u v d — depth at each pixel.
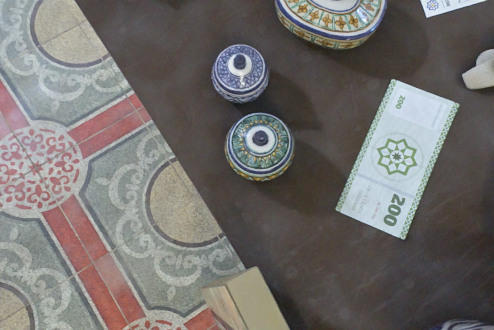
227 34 0.531
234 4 0.538
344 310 0.474
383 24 0.531
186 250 1.422
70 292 1.403
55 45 1.551
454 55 0.523
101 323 1.386
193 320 1.384
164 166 1.472
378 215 0.490
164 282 1.405
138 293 1.400
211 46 0.529
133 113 1.506
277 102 0.516
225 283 0.397
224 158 0.504
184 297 1.396
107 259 1.420
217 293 0.564
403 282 0.478
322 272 0.481
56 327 1.386
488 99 0.513
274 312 0.390
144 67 0.525
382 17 0.494
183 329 1.380
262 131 0.436
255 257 0.484
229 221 0.491
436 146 0.503
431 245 0.485
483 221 0.489
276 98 0.516
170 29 0.533
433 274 0.479
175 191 1.456
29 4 1.578
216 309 0.825
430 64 0.521
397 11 0.534
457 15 0.532
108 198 1.455
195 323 1.382
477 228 0.488
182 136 0.509
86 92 1.521
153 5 0.539
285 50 0.527
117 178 1.466
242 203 0.495
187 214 1.442
